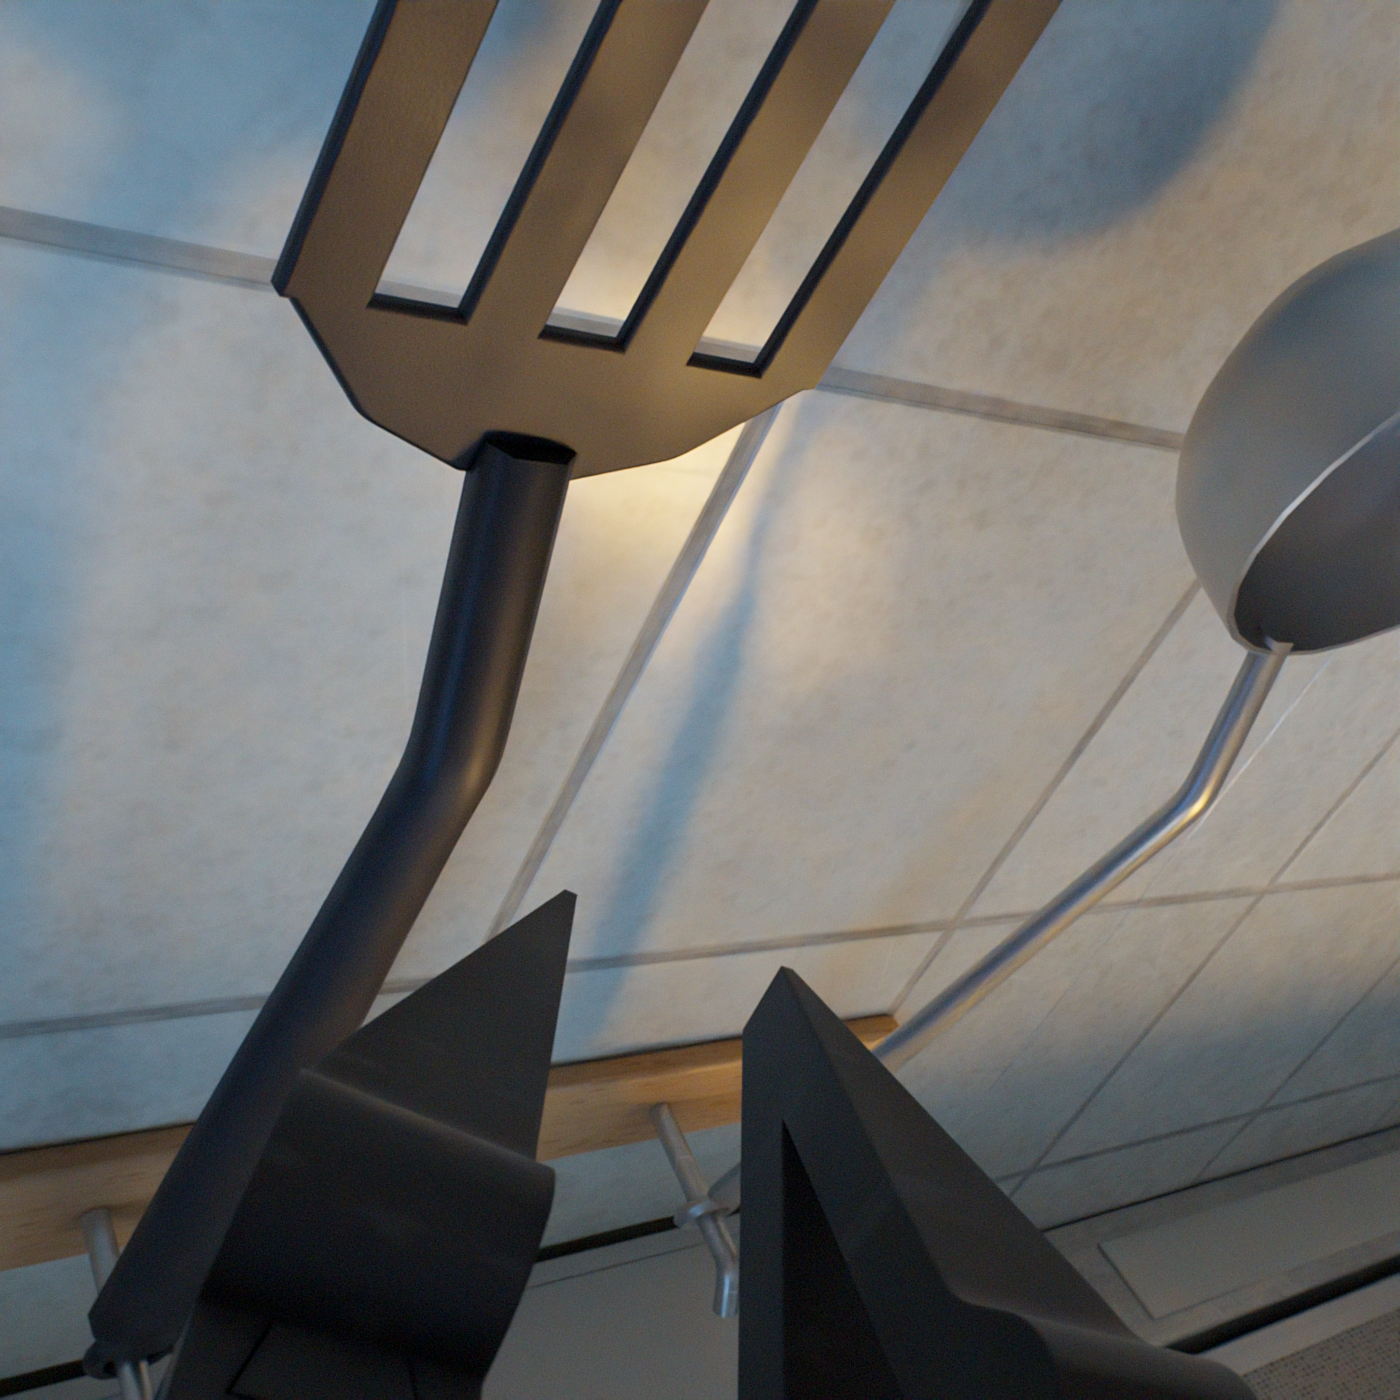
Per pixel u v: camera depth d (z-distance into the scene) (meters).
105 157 0.195
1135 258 0.297
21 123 0.187
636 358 0.202
